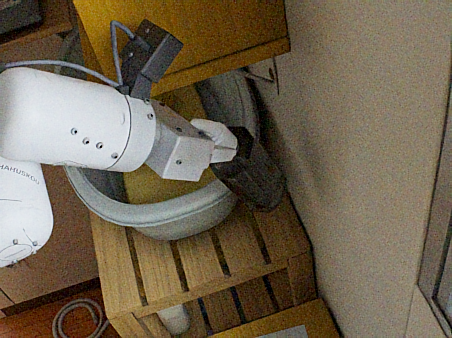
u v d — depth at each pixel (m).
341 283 0.779
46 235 0.473
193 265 0.922
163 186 0.964
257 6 0.566
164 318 1.042
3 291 1.918
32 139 0.425
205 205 0.796
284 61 0.671
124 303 0.897
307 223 0.900
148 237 0.973
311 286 1.006
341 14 0.420
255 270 0.921
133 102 0.496
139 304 0.892
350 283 0.718
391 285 0.530
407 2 0.306
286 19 0.592
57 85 0.441
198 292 0.921
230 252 0.926
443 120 0.317
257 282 1.146
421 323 0.474
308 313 0.940
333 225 0.707
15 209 0.446
